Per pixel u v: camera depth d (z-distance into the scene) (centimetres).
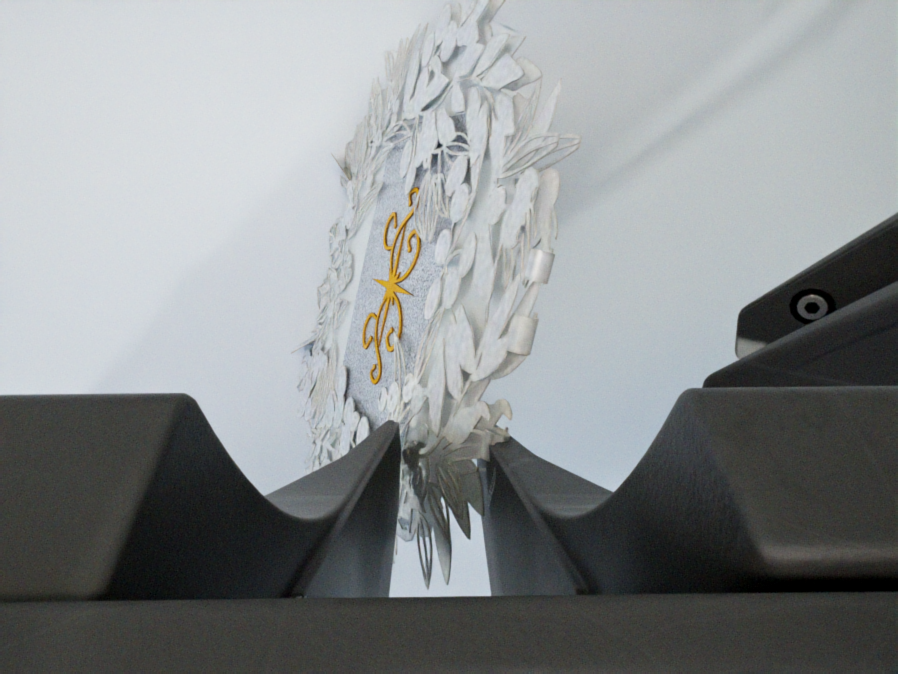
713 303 26.1
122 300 24.1
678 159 25.2
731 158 25.3
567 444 26.5
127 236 23.8
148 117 23.2
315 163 24.0
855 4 24.9
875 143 25.8
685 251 25.7
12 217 23.3
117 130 23.2
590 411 26.3
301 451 25.5
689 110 24.9
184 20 22.9
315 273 24.6
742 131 25.2
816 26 24.9
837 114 25.5
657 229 25.5
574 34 24.1
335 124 23.8
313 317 24.8
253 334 24.7
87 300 24.0
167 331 24.4
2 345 23.9
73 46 22.7
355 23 23.4
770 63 24.9
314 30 23.3
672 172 25.2
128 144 23.3
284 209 24.1
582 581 5.9
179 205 23.8
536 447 26.4
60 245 23.6
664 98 24.8
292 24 23.2
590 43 24.2
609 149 24.9
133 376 24.5
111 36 22.8
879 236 12.4
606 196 25.1
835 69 25.2
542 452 26.4
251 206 24.0
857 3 24.9
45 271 23.7
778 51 24.9
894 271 12.5
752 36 24.7
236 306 24.5
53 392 24.3
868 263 12.7
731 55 24.8
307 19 23.2
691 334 26.3
